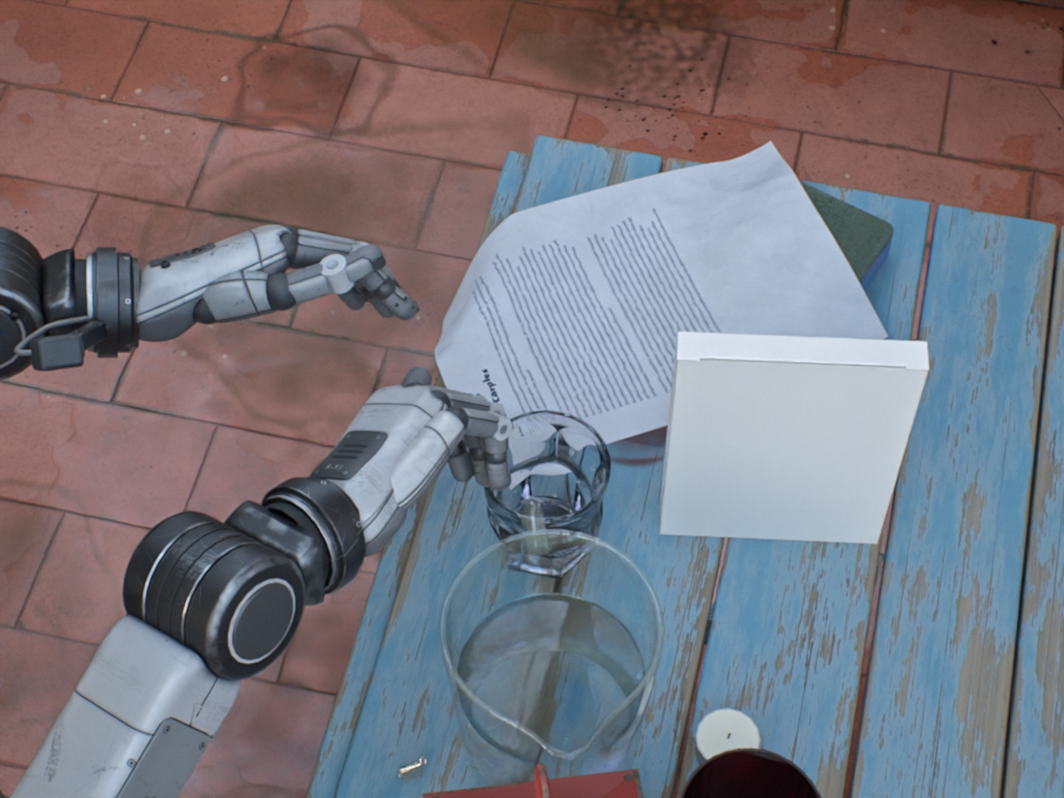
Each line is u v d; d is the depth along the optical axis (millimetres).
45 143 2419
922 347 1098
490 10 2548
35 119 2442
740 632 1220
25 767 1952
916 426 1307
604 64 2493
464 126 2433
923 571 1244
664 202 1416
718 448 1171
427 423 1084
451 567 1246
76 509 2120
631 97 2460
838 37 2520
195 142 2419
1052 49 2505
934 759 1171
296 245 1143
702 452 1175
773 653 1211
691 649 1213
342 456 1079
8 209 2359
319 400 2200
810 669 1205
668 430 1171
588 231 1401
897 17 2539
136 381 2216
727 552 1253
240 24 2535
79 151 2411
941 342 1346
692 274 1375
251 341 2247
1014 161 2398
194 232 2338
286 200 2366
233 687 1000
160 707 964
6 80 2479
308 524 1029
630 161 1439
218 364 2229
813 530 1245
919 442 1299
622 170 1434
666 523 1248
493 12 2546
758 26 2530
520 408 1315
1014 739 1179
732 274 1362
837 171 2390
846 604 1231
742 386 1115
